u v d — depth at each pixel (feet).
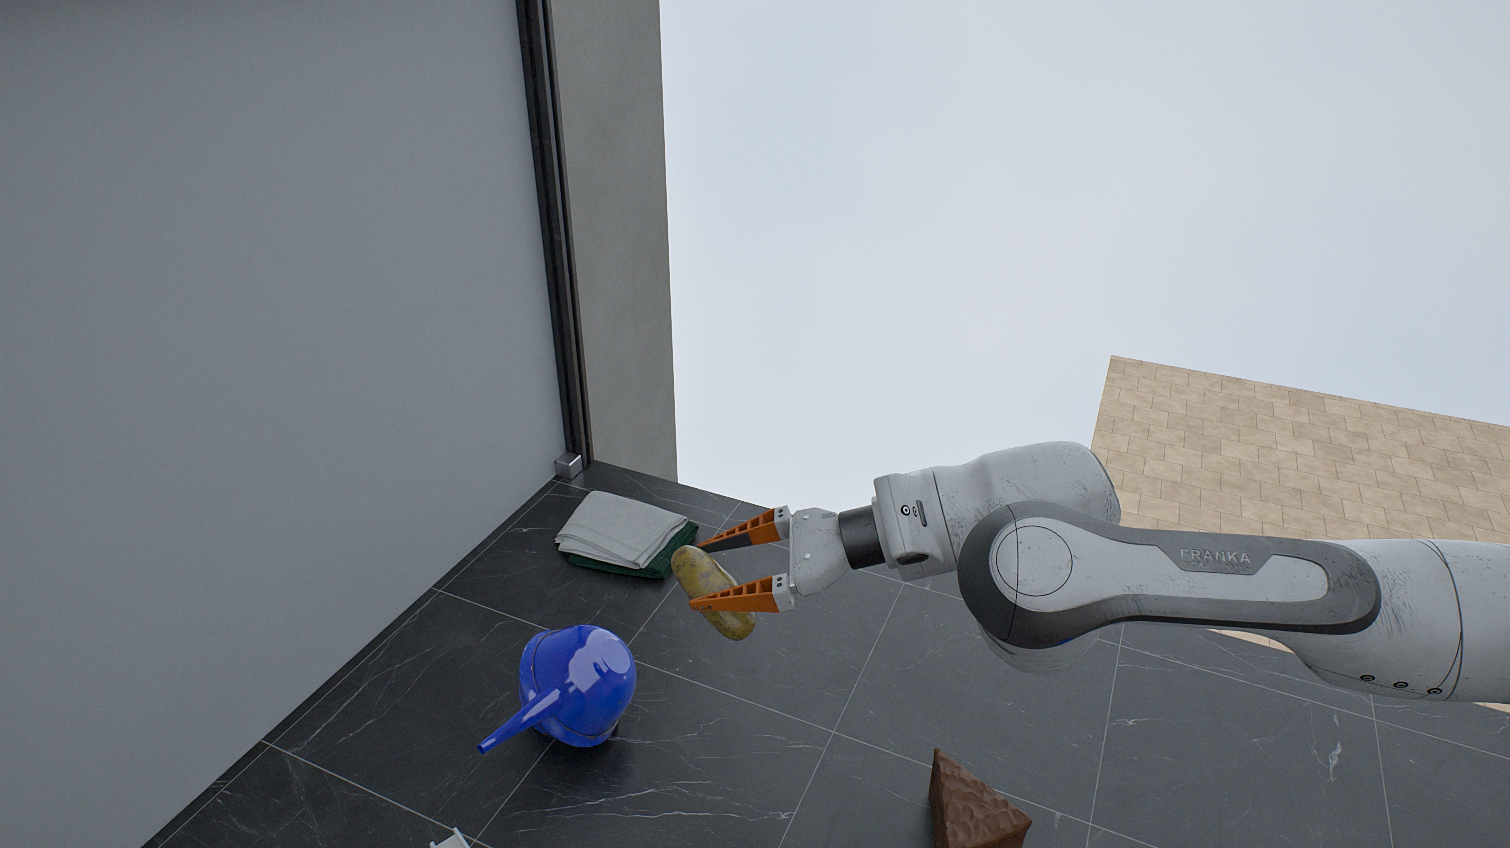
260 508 2.977
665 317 6.217
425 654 3.541
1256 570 1.986
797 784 3.061
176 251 2.528
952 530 2.425
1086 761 3.146
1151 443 27.275
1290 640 2.004
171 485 2.672
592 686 2.990
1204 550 2.020
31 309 2.230
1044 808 2.991
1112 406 29.070
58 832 2.595
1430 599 1.997
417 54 3.149
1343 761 3.153
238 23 2.544
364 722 3.265
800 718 3.293
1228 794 3.040
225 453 2.813
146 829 2.856
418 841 2.877
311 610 3.278
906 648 3.584
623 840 2.885
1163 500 24.890
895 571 3.965
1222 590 1.981
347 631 3.467
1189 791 3.049
